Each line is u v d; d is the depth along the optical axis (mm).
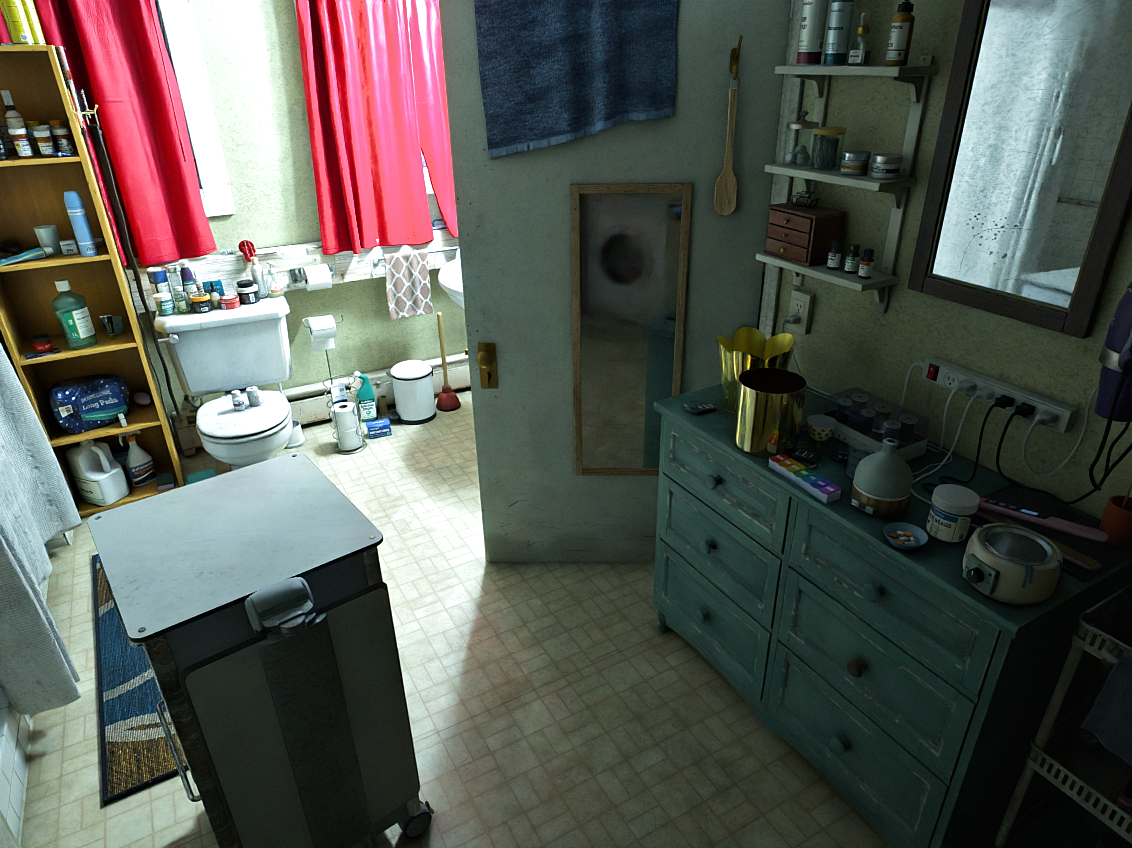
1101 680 1599
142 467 3165
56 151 2700
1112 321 1271
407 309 3619
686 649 2324
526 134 2017
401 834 1786
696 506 2010
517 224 2150
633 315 2261
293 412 3664
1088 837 1612
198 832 1798
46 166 2731
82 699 2176
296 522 1438
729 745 2002
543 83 1963
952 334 1711
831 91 1841
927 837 1547
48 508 2700
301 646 1229
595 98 1957
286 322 3539
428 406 3751
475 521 2975
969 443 1740
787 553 1728
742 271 2195
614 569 2688
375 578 1416
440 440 3603
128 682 2219
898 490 1481
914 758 1527
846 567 1567
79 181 2797
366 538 1387
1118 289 1390
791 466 1663
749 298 2232
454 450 3510
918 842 1574
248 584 1271
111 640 2380
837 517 1531
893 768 1591
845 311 1967
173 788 1907
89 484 3003
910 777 1556
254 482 1575
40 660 1952
